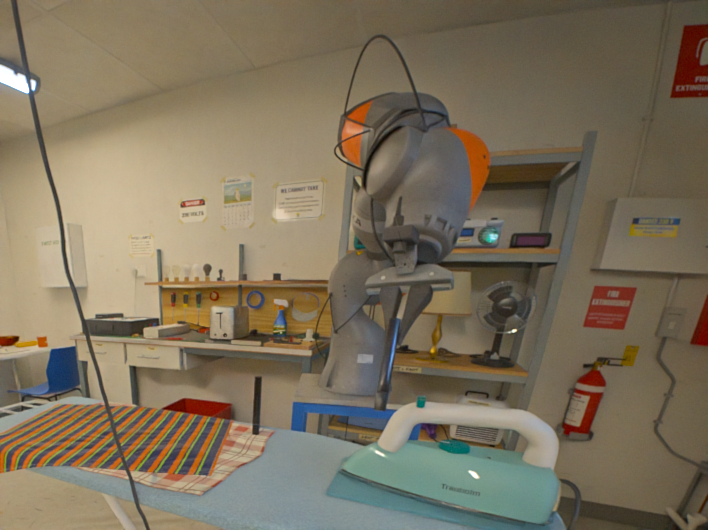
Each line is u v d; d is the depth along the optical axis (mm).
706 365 1576
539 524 472
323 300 2239
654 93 1347
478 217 1800
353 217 976
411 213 496
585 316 1736
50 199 2904
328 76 1863
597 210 1585
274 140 2084
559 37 1430
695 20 1216
